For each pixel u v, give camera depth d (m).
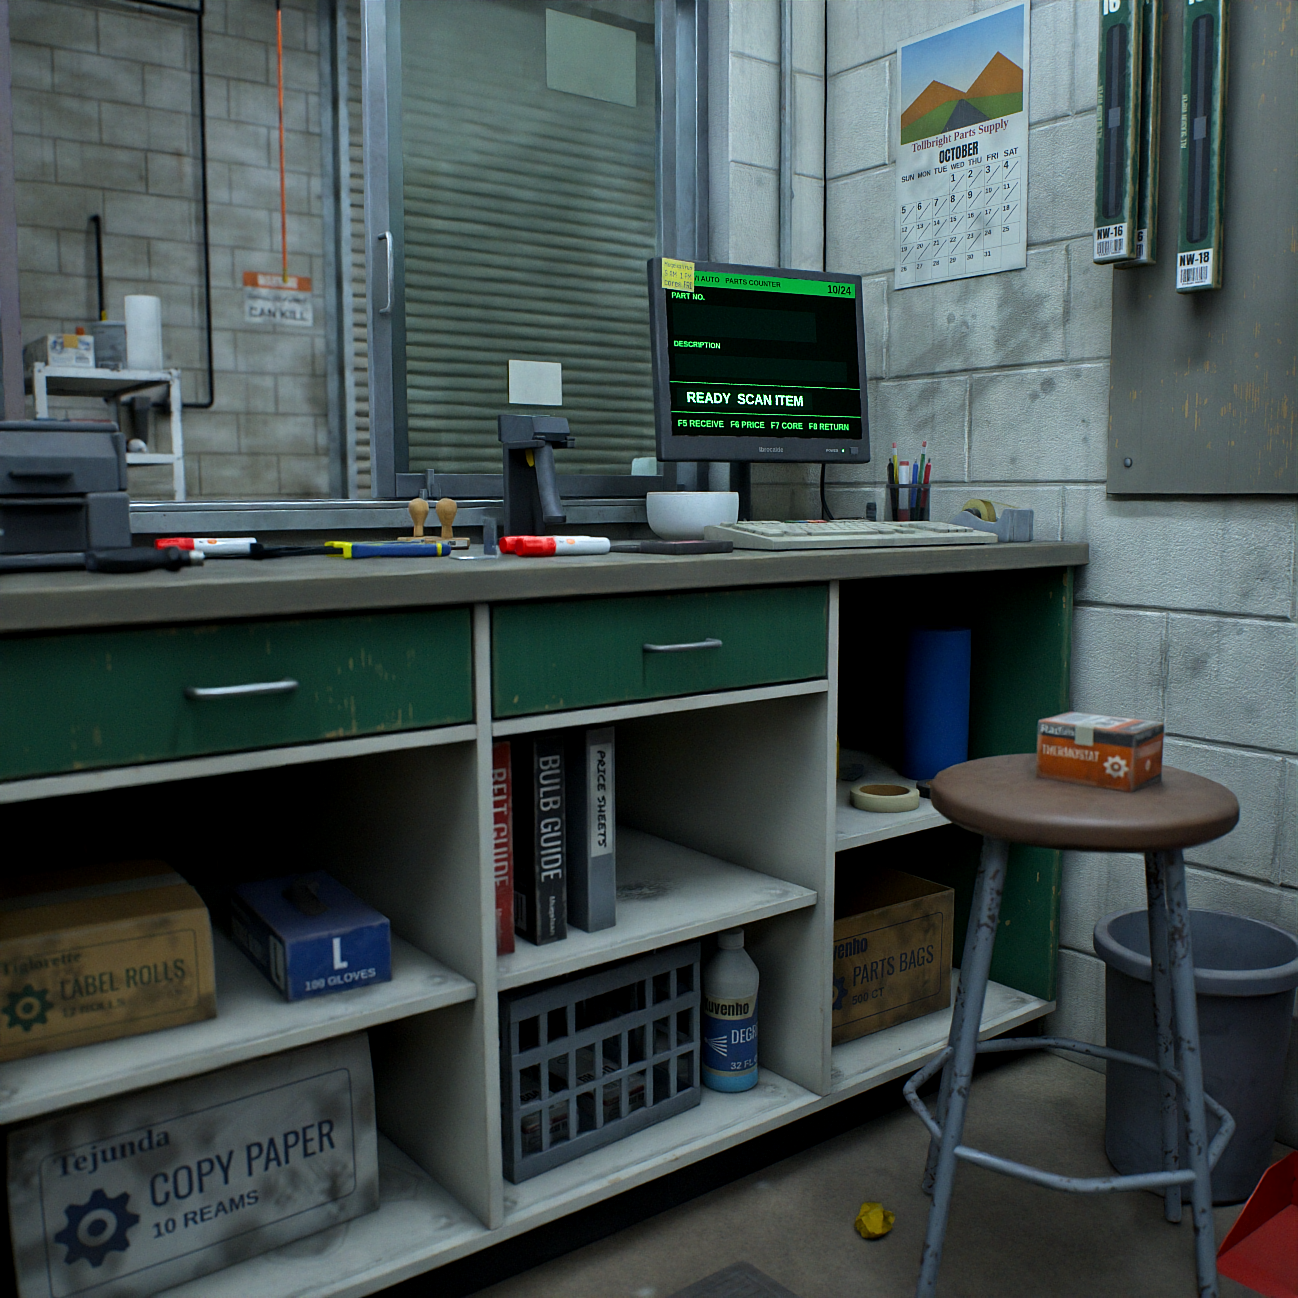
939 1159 1.447
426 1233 1.486
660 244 2.367
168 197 5.891
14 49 5.418
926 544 1.899
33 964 1.253
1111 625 2.070
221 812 1.853
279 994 1.430
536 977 1.515
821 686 1.743
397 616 1.342
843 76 2.441
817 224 2.501
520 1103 1.729
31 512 1.316
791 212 2.426
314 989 1.418
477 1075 1.482
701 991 2.037
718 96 2.364
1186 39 1.798
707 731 1.972
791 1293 1.551
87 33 5.592
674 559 1.543
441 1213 1.529
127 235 5.796
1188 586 1.954
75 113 5.601
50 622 1.112
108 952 1.292
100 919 1.298
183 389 6.024
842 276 2.225
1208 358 1.878
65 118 5.577
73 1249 1.303
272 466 6.330
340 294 6.388
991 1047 1.713
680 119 2.409
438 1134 1.581
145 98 5.777
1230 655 1.908
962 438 2.284
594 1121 1.680
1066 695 2.103
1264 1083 1.702
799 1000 1.849
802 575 1.673
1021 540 2.068
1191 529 1.943
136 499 5.941
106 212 5.727
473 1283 1.555
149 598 1.163
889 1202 1.760
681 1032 1.818
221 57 5.968
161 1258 1.363
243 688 1.213
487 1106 1.472
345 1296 1.379
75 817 1.726
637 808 2.139
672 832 2.065
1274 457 1.809
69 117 5.587
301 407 6.392
